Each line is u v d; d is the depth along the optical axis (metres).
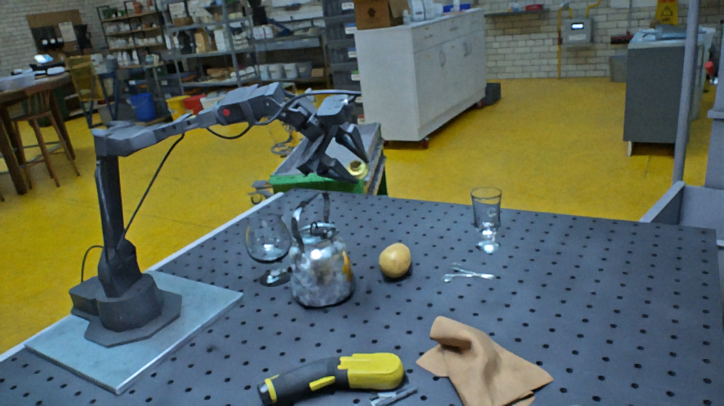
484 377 0.814
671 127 3.652
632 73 3.650
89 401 0.932
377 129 2.442
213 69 9.634
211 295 1.207
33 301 2.913
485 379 0.813
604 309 0.996
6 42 10.072
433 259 1.267
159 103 7.985
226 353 1.019
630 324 0.944
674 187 1.786
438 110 4.834
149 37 11.021
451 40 4.940
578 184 3.503
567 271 1.139
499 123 5.218
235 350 1.025
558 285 1.093
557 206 3.220
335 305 1.132
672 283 1.045
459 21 5.064
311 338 1.031
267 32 8.611
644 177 3.472
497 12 7.103
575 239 1.269
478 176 3.887
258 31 8.709
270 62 9.579
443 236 1.376
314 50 8.976
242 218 1.675
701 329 0.904
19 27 10.247
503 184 3.675
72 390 0.967
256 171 4.725
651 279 1.068
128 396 0.933
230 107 0.894
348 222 1.539
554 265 1.170
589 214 3.060
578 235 1.286
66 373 1.018
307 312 1.120
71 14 11.091
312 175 1.908
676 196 1.756
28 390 0.981
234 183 4.477
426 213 1.529
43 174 5.673
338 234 1.470
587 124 4.805
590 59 6.780
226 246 1.489
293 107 0.882
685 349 0.863
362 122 5.441
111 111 7.583
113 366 0.996
